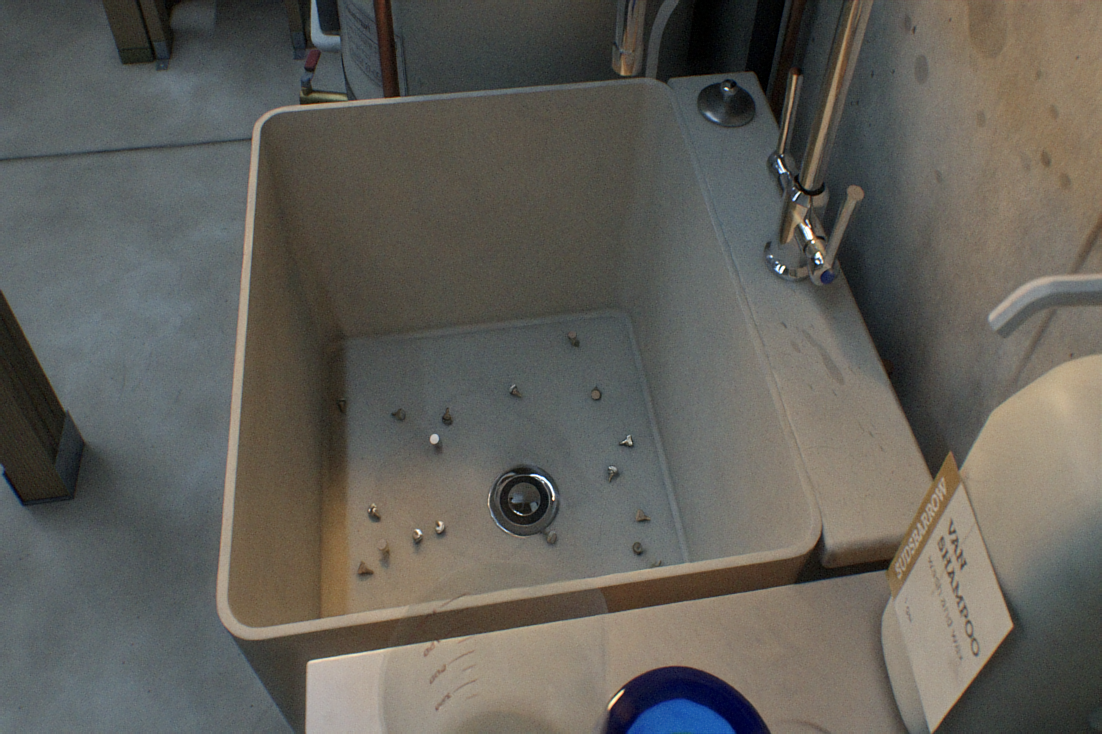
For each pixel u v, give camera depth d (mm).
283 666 702
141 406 1861
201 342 1962
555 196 1148
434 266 1186
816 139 799
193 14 2667
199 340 1965
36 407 1617
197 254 2112
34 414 1604
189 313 2008
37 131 2344
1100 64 622
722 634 633
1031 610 460
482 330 1260
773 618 641
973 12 758
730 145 1004
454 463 1134
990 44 739
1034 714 505
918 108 853
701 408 999
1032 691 491
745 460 878
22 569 1647
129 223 2163
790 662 623
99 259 2093
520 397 1196
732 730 585
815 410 799
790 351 837
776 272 888
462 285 1214
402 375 1211
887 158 918
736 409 895
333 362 1220
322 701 597
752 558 714
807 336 848
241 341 823
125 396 1874
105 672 1544
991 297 766
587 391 1206
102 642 1574
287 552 890
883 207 935
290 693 740
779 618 641
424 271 1188
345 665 612
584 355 1241
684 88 1061
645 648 625
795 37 1067
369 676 608
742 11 1284
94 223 2159
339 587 1034
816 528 731
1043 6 673
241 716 1510
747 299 874
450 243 1167
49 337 1957
